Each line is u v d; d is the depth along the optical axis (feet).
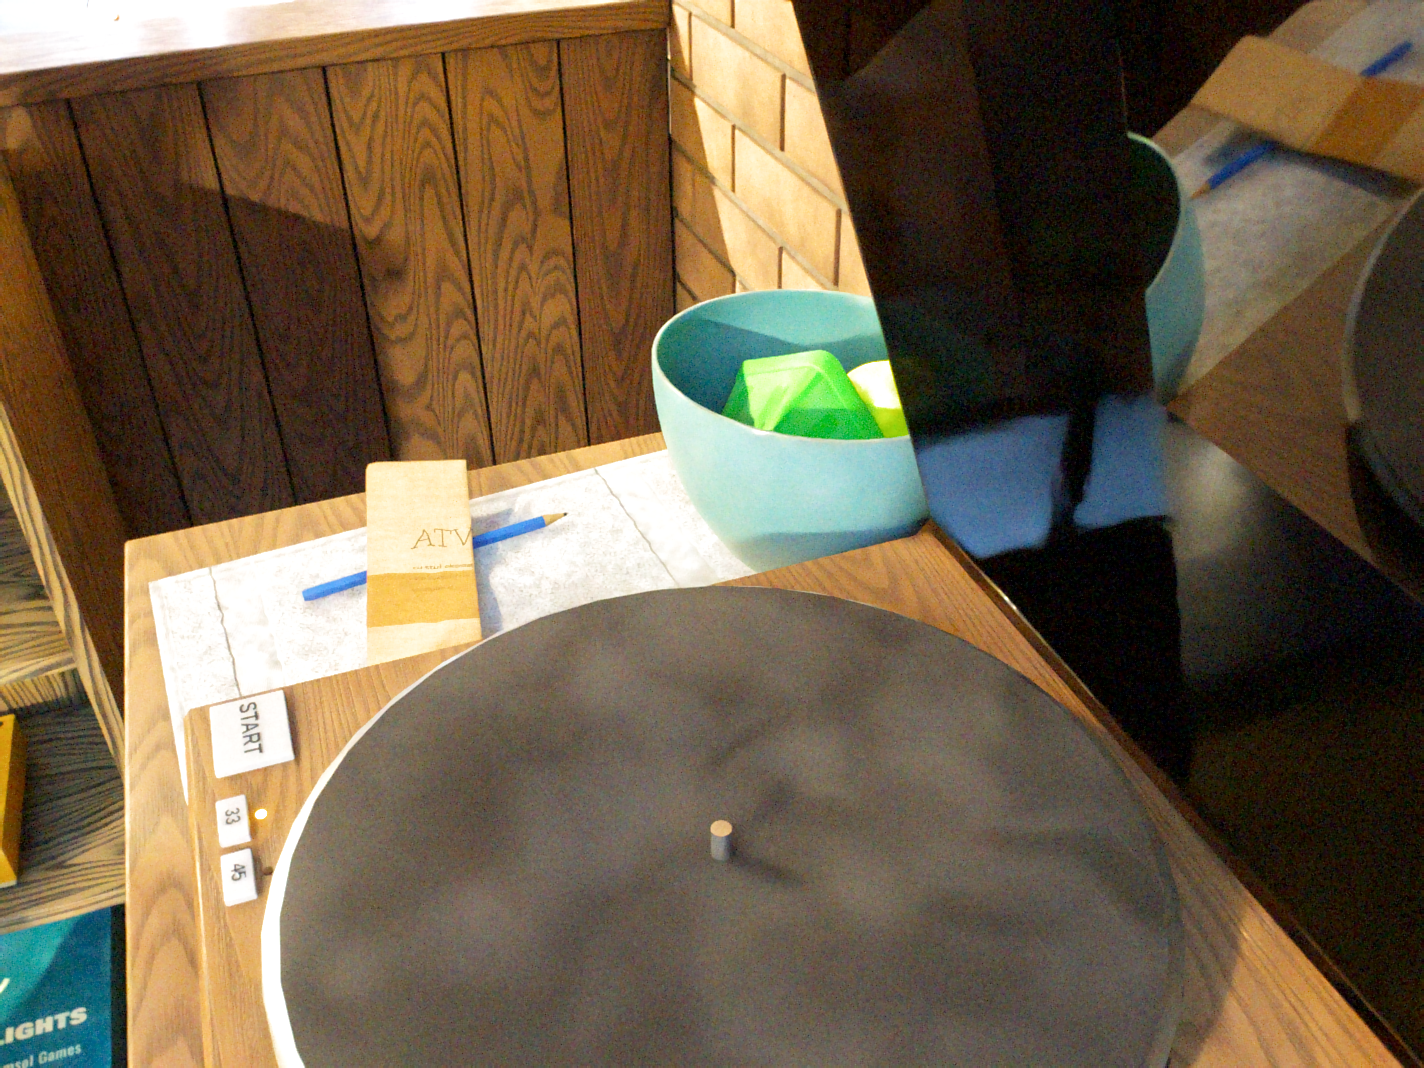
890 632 1.710
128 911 1.765
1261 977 1.348
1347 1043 1.281
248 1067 1.276
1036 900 1.347
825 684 1.628
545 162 4.245
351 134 3.975
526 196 4.287
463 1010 1.247
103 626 3.486
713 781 1.497
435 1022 1.236
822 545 2.144
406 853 1.409
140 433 4.253
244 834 1.516
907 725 1.565
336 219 4.102
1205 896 1.437
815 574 1.937
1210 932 1.397
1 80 3.501
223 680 2.138
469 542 2.396
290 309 4.210
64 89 3.572
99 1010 4.353
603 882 1.377
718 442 2.049
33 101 3.561
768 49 3.420
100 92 3.612
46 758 4.284
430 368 4.512
